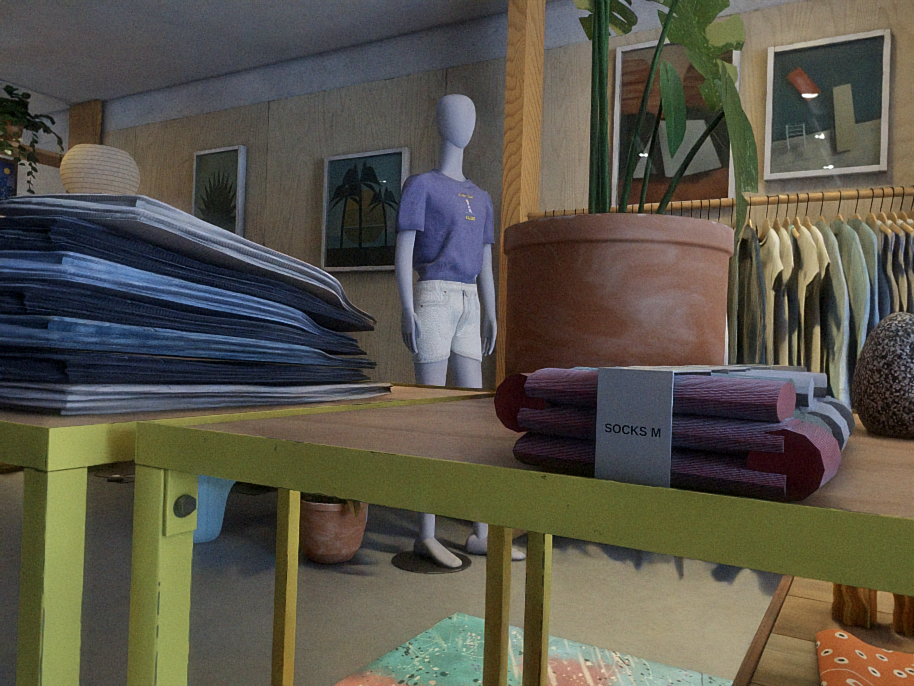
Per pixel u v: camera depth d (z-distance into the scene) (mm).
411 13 3612
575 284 867
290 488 476
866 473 463
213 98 4587
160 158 4813
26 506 552
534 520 389
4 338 651
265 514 3419
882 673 907
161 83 4735
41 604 539
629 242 848
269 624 2097
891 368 678
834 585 1105
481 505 405
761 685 879
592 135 1068
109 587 2358
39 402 675
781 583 1276
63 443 549
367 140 3960
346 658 1889
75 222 664
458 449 507
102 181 4300
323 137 4117
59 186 5376
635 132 1064
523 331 923
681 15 1238
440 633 2060
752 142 1134
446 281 2740
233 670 1798
